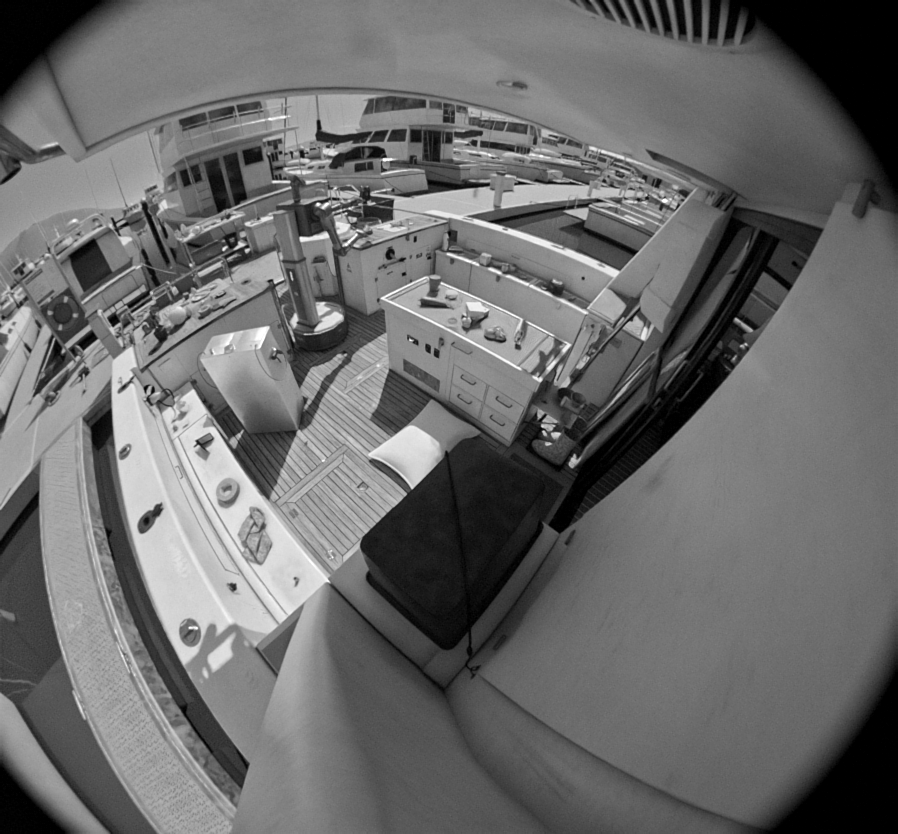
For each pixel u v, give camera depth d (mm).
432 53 227
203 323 1818
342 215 5856
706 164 418
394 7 98
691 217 676
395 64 280
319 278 3263
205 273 4402
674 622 169
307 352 2813
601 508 636
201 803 581
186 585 792
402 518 688
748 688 61
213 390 2196
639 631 207
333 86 397
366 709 159
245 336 1658
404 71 324
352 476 2031
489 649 638
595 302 1969
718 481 229
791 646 52
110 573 1498
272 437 2210
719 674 89
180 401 1688
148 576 783
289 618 791
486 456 780
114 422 1219
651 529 331
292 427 2220
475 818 66
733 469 210
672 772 58
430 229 3026
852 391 66
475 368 1913
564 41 125
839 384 81
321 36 143
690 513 256
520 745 212
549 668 307
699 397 1747
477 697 434
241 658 677
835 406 84
